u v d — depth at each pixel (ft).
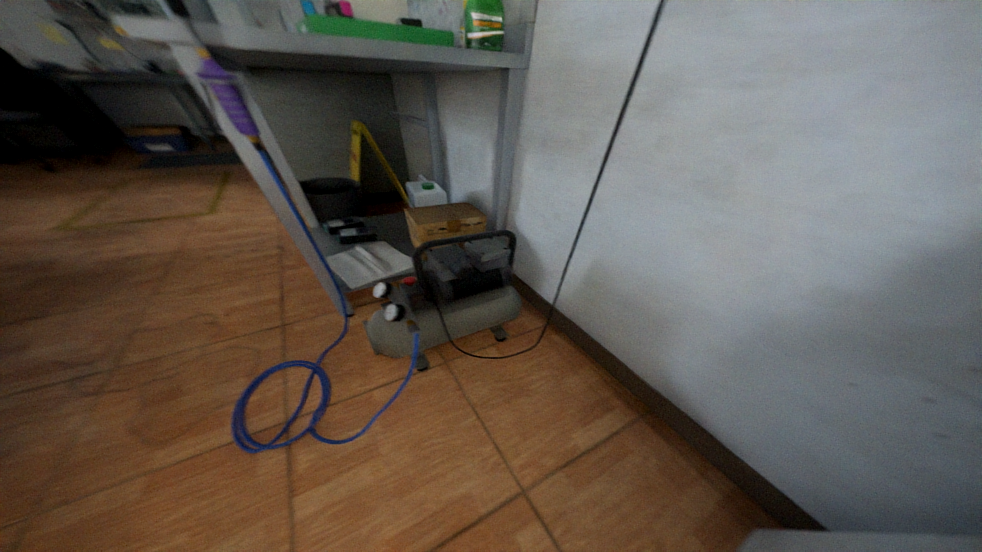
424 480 1.898
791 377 1.434
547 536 1.683
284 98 4.224
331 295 2.819
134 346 2.739
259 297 3.411
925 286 0.985
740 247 1.407
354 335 2.956
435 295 2.332
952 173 0.865
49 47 8.252
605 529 1.719
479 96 2.781
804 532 1.432
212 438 2.071
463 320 2.472
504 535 1.680
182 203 5.790
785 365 1.437
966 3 0.758
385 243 3.618
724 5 1.138
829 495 1.493
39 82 7.931
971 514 1.096
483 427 2.206
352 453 2.020
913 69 0.855
